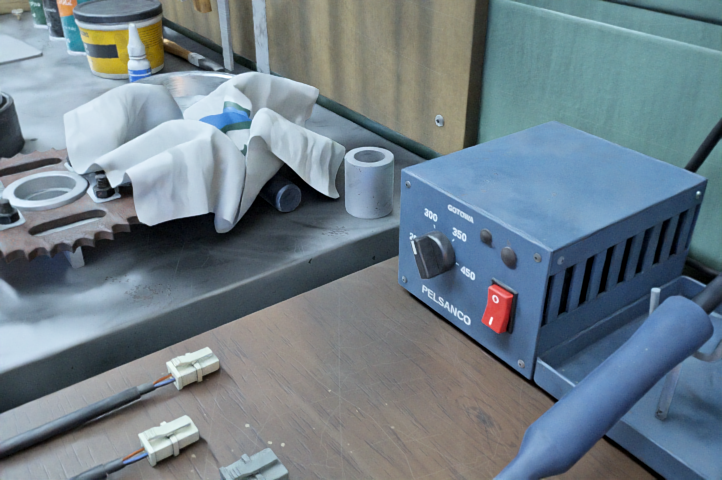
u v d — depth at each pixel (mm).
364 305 424
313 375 370
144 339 439
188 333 457
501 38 522
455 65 546
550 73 494
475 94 550
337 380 366
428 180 380
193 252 496
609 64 453
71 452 325
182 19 970
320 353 385
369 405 350
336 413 346
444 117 575
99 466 307
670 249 413
